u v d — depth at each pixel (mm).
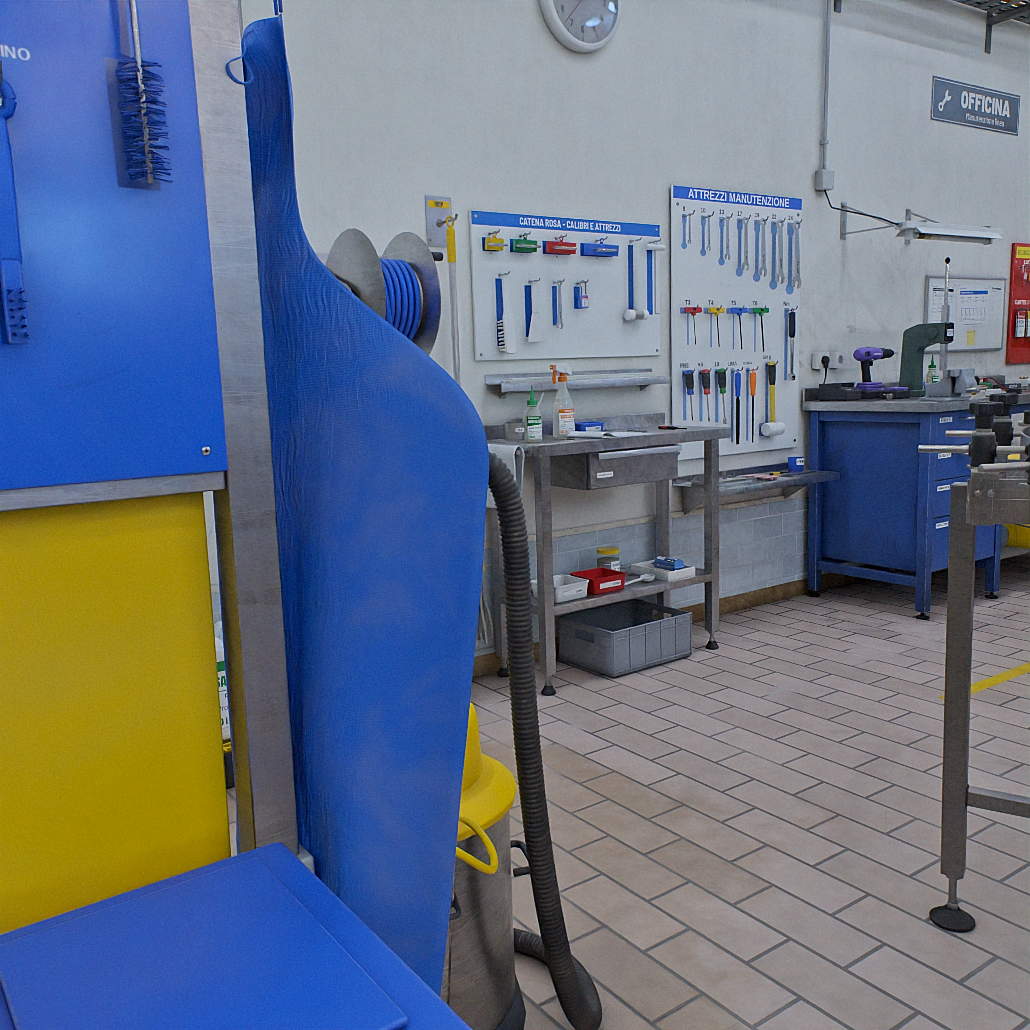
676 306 3816
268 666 1020
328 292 983
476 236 3256
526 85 3326
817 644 3710
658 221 3744
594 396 3647
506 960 1490
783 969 1753
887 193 4560
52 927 841
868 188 4474
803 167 4199
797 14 4074
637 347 3732
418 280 2775
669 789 2492
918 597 4015
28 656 927
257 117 1017
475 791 1436
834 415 4250
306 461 1022
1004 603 4233
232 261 955
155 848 1018
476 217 3246
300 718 1066
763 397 4173
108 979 765
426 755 1024
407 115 3076
